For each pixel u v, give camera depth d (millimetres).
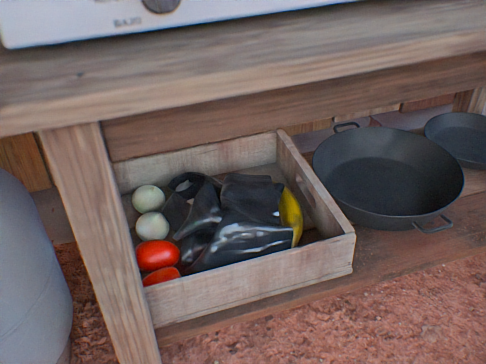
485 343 880
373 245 915
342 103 538
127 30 439
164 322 779
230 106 494
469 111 1268
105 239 532
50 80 401
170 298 748
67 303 788
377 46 437
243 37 463
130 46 454
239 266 756
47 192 1257
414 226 920
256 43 451
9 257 614
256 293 809
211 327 791
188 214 899
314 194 911
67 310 783
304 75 429
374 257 890
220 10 457
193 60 425
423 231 847
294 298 822
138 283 591
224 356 873
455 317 924
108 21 431
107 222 519
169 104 404
